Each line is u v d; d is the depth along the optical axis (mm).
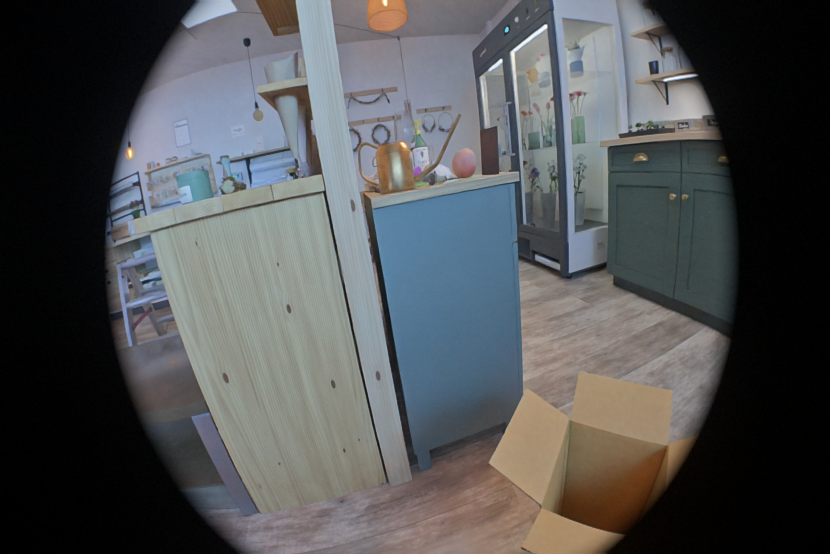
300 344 752
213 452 743
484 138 821
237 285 683
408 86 3958
